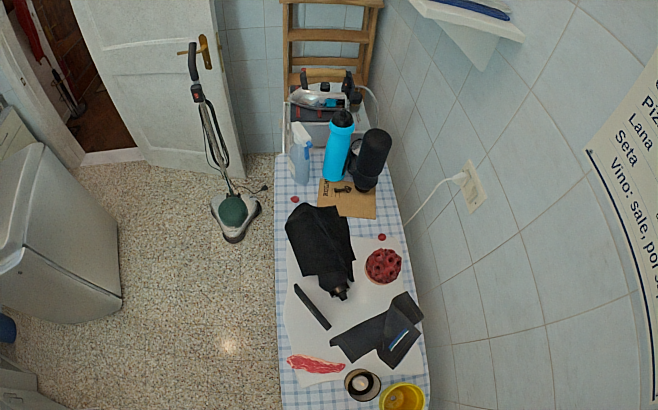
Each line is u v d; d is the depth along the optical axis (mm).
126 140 2071
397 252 780
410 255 1061
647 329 147
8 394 491
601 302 251
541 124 398
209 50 1083
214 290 1502
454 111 707
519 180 474
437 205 842
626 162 219
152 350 1252
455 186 732
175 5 885
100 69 1153
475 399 530
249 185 1906
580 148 312
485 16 395
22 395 604
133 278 1470
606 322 231
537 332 384
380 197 878
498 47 479
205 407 1121
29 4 1127
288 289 705
